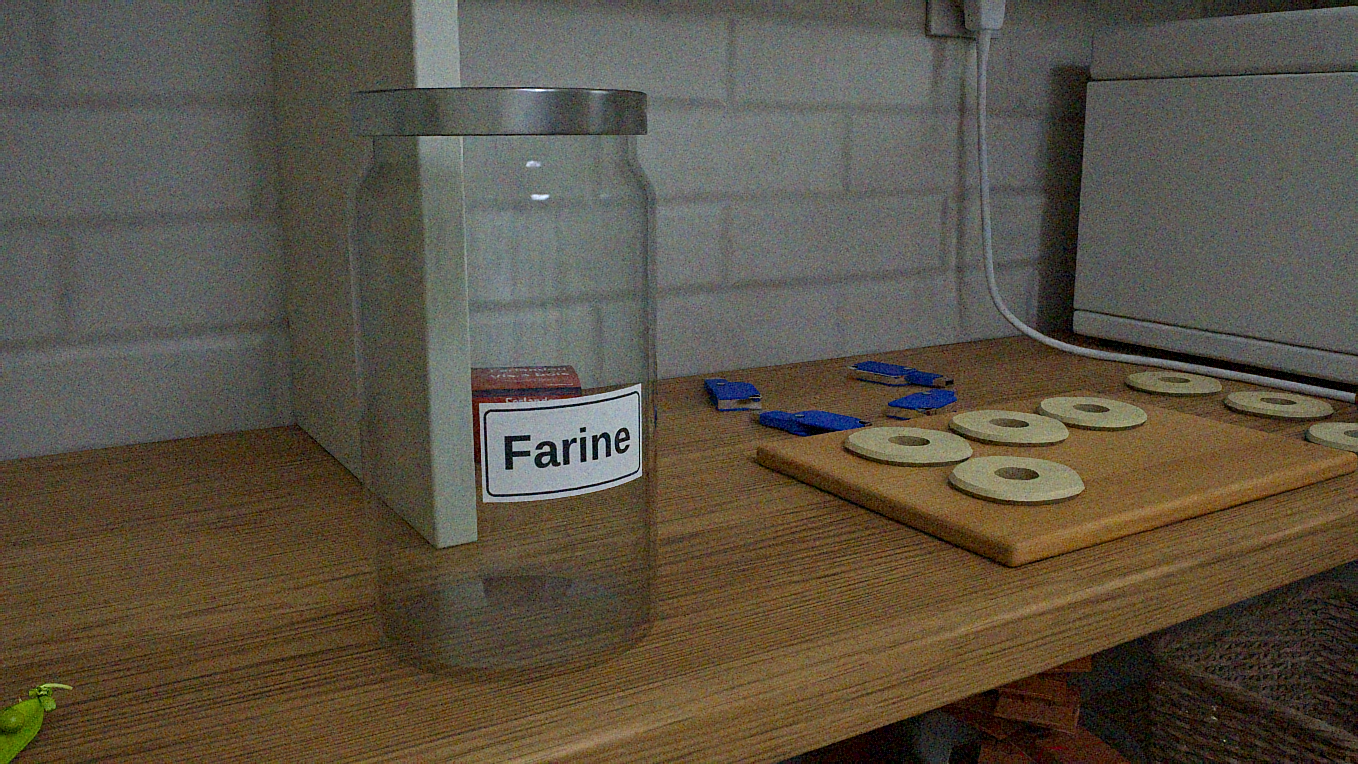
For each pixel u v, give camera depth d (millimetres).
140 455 653
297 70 626
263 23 676
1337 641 1135
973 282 1014
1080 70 1037
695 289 866
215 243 685
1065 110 1036
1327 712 1140
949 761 991
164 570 478
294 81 635
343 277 587
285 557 494
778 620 430
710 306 876
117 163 649
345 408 612
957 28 942
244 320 702
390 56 484
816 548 506
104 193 648
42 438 654
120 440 677
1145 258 934
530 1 759
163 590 456
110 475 613
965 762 972
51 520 540
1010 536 484
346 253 577
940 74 952
